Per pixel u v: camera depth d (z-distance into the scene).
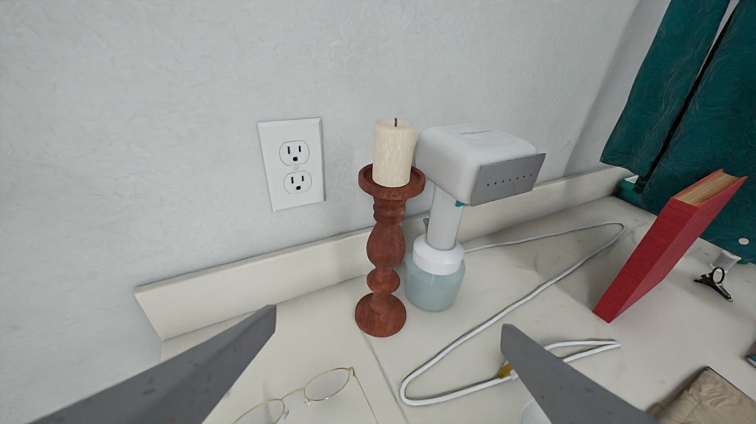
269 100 0.308
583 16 0.448
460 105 0.427
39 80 0.227
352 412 0.323
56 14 0.214
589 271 0.536
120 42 0.236
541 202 0.648
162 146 0.285
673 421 0.323
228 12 0.257
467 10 0.357
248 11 0.263
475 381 0.358
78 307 0.326
